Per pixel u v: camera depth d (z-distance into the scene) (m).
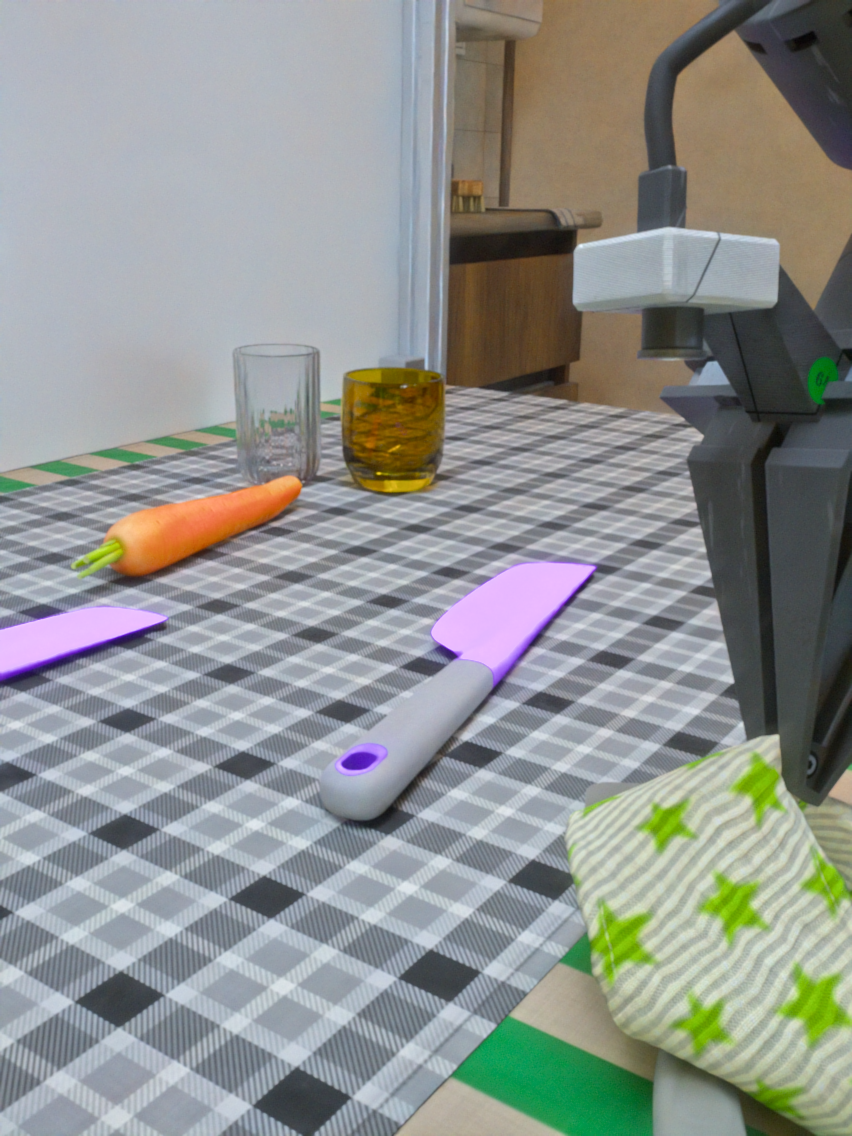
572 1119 0.312
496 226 1.795
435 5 1.218
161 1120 0.307
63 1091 0.316
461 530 0.816
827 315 0.329
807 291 2.646
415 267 1.317
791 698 0.318
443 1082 0.323
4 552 0.750
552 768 0.493
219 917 0.391
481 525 0.828
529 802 0.466
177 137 1.025
